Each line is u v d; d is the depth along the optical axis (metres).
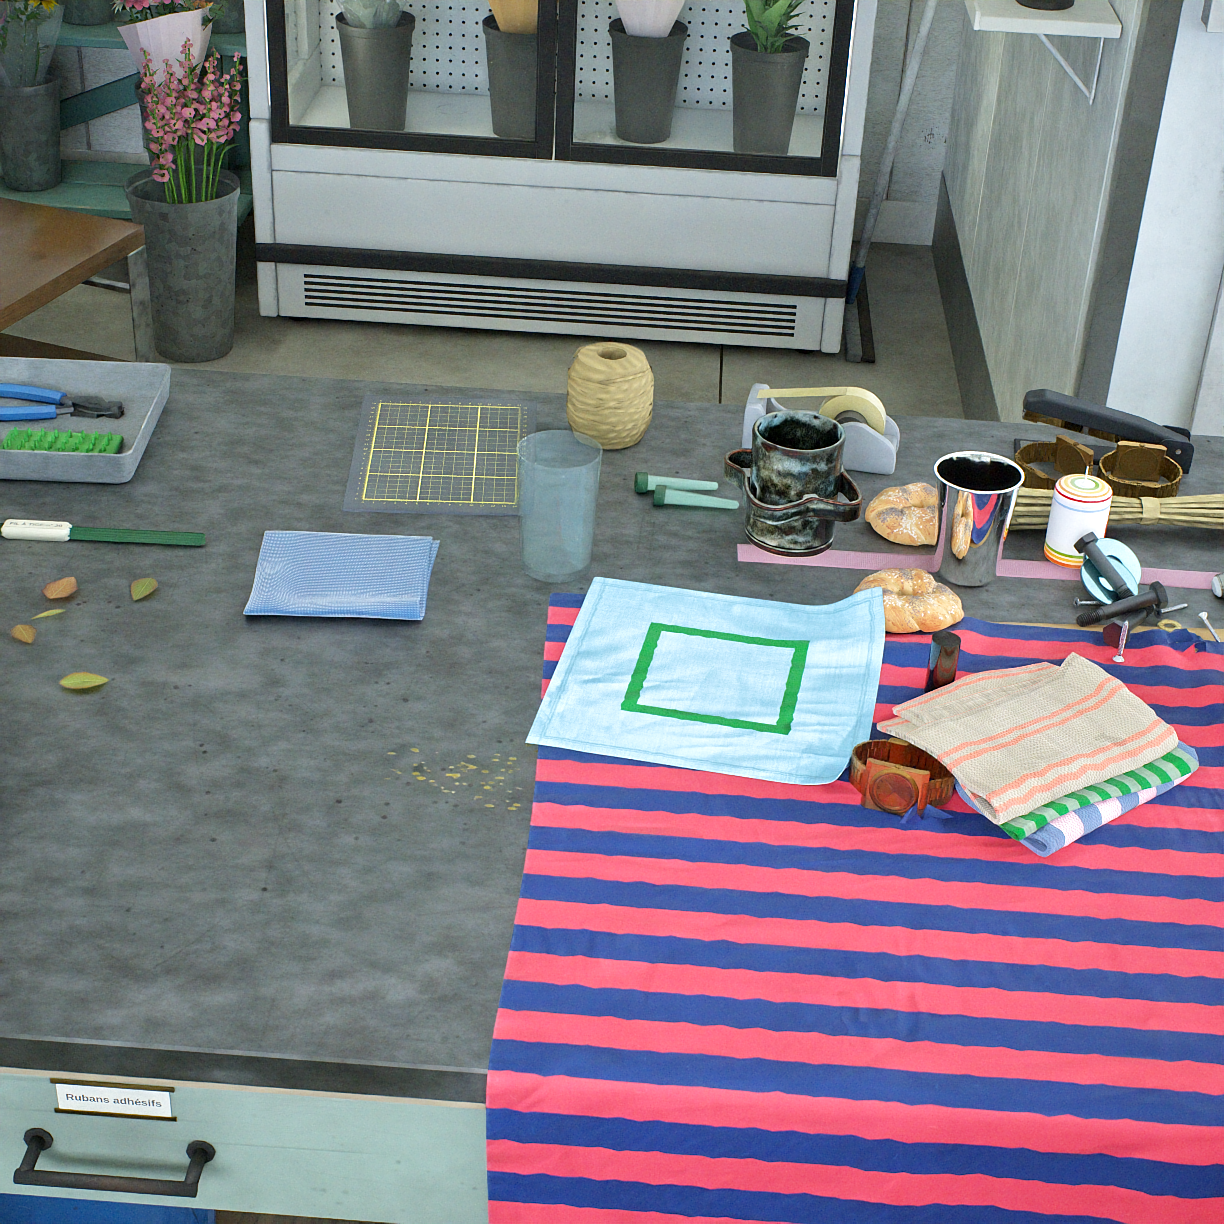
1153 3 2.632
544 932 1.357
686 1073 1.249
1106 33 2.808
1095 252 2.899
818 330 4.265
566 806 1.476
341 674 1.612
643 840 1.447
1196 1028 1.305
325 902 1.375
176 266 4.040
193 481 1.875
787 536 1.789
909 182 4.844
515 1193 1.294
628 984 1.317
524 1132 1.264
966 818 1.485
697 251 4.187
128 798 1.464
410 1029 1.275
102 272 4.559
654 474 1.926
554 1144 1.269
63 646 1.630
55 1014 1.272
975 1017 1.305
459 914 1.371
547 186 4.135
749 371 4.257
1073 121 3.138
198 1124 1.330
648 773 1.516
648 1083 1.244
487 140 4.096
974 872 1.431
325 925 1.355
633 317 4.274
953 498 1.726
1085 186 3.004
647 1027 1.284
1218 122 2.714
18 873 1.387
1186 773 1.510
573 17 3.950
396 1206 1.361
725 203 4.129
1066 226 3.136
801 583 1.764
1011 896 1.410
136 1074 1.266
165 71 4.066
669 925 1.369
